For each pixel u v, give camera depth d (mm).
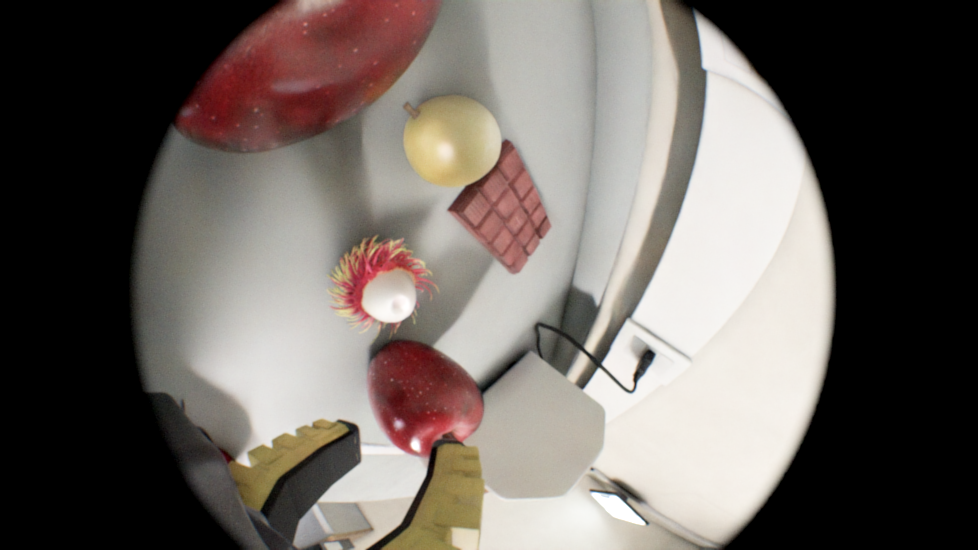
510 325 307
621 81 153
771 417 144
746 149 83
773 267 124
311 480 50
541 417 306
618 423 553
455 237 166
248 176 61
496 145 94
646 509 688
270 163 66
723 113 82
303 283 104
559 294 385
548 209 232
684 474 394
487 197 156
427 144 83
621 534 780
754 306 162
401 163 111
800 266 86
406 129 85
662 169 194
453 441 86
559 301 403
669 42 87
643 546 651
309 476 50
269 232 80
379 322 156
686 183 180
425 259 158
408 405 120
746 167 92
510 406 323
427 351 154
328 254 108
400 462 308
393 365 139
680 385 319
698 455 328
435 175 96
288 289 99
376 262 109
